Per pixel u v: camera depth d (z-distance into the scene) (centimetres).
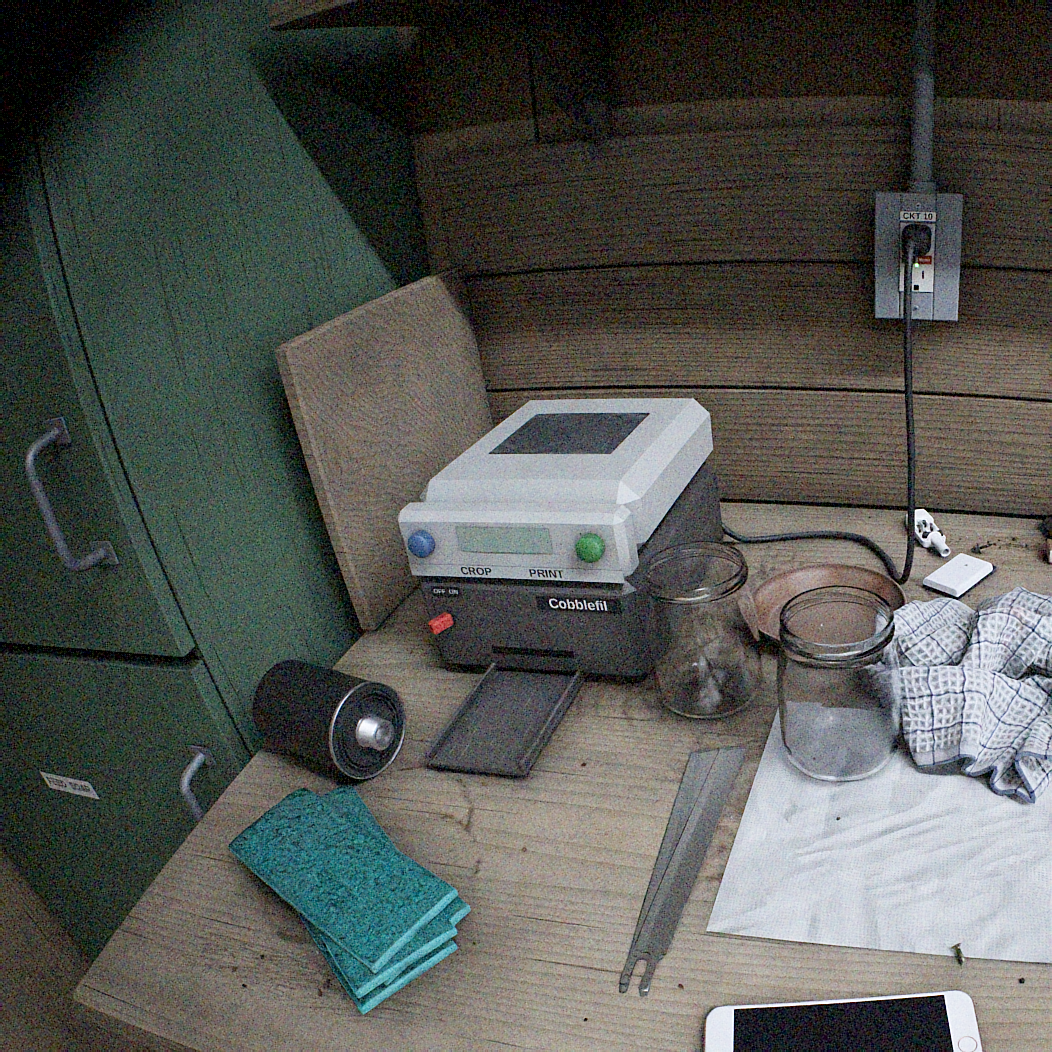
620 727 70.4
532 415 80.3
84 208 43.0
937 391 93.3
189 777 67.2
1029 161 77.3
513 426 78.0
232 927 52.1
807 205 82.1
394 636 81.0
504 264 87.8
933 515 101.3
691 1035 48.6
